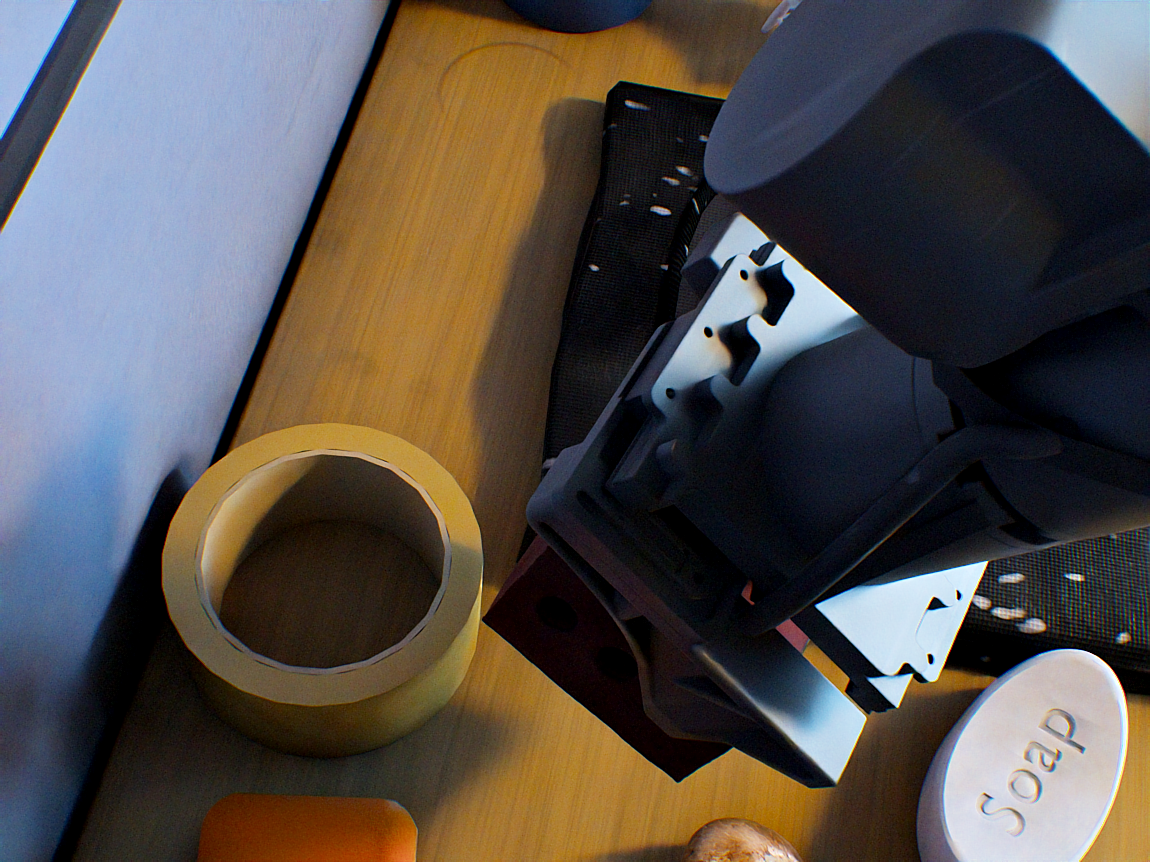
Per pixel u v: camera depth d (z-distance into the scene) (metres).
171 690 0.509
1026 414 0.285
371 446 0.510
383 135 0.639
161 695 0.508
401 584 0.535
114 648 0.495
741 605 0.360
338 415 0.568
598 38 0.677
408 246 0.611
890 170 0.241
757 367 0.347
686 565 0.344
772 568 0.338
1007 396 0.288
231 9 0.470
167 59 0.425
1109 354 0.270
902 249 0.250
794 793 0.508
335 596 0.531
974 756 0.492
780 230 0.259
